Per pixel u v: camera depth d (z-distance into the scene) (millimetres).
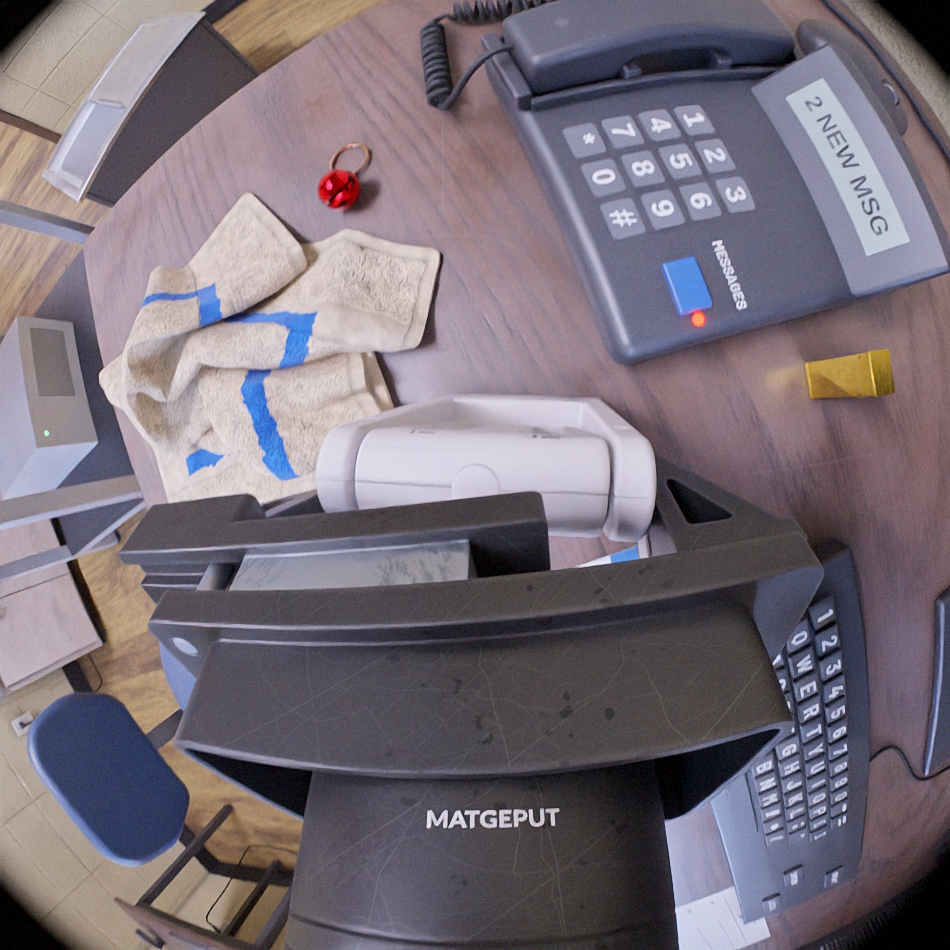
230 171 260
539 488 97
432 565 65
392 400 257
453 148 231
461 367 247
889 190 125
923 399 190
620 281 193
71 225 794
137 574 1282
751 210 174
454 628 54
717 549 54
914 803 207
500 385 244
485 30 214
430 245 242
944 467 190
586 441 101
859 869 223
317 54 237
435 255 238
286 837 1342
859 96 111
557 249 229
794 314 183
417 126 233
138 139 700
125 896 948
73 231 804
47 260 1261
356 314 227
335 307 225
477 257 238
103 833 398
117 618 1346
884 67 147
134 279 286
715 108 168
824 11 148
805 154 156
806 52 156
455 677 51
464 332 245
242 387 227
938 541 196
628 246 190
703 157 174
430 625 54
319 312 225
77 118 658
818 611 199
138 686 1380
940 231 111
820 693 207
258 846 1391
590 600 52
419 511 72
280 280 235
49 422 813
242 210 257
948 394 184
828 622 202
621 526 96
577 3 141
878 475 205
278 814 1322
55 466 907
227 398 227
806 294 175
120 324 294
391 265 240
